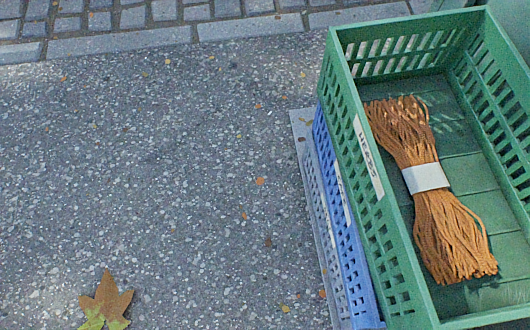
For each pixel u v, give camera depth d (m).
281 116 0.994
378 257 0.519
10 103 1.028
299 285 0.799
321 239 0.815
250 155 0.943
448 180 0.569
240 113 1.000
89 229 0.863
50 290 0.804
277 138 0.963
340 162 0.571
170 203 0.888
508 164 0.589
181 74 1.063
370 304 0.499
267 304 0.783
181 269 0.819
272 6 1.181
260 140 0.962
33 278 0.816
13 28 1.159
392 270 0.432
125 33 1.141
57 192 0.906
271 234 0.850
